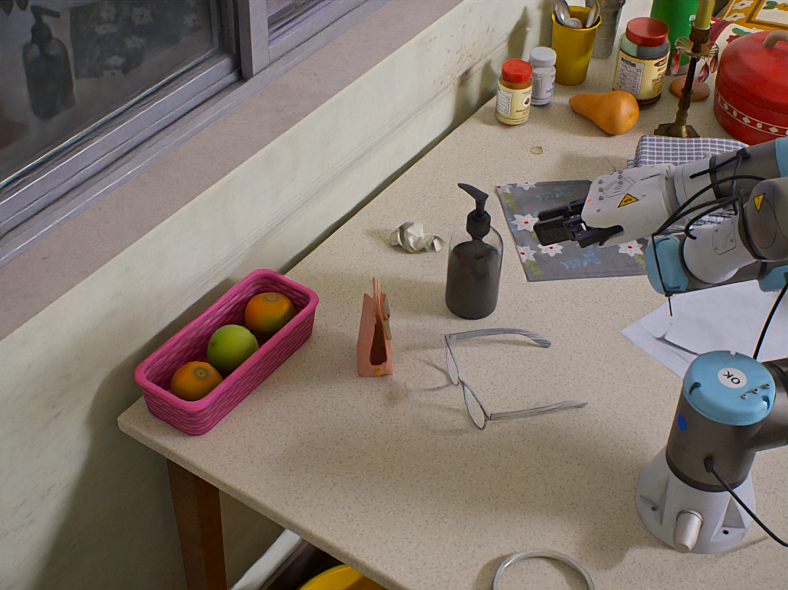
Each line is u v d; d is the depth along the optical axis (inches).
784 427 48.75
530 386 59.14
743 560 51.83
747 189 52.84
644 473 53.50
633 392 59.03
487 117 76.51
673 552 52.04
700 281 50.71
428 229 67.98
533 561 51.49
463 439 56.48
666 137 71.11
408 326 62.06
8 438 52.16
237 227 60.67
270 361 58.22
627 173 57.10
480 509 53.47
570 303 63.71
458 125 77.66
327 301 63.30
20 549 56.11
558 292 64.33
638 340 61.73
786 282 52.26
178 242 56.93
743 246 45.84
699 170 53.92
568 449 56.20
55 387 53.48
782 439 49.13
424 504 53.59
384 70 66.81
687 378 48.66
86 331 53.75
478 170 72.28
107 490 60.28
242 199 60.04
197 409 54.21
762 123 72.79
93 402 56.32
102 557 62.39
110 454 59.23
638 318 62.99
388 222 68.35
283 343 58.50
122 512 62.28
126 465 60.83
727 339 61.88
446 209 69.38
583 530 52.77
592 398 58.65
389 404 57.99
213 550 63.83
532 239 67.50
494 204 69.86
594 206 55.88
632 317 63.03
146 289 56.28
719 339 61.88
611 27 80.62
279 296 60.11
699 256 49.75
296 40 64.93
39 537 57.00
